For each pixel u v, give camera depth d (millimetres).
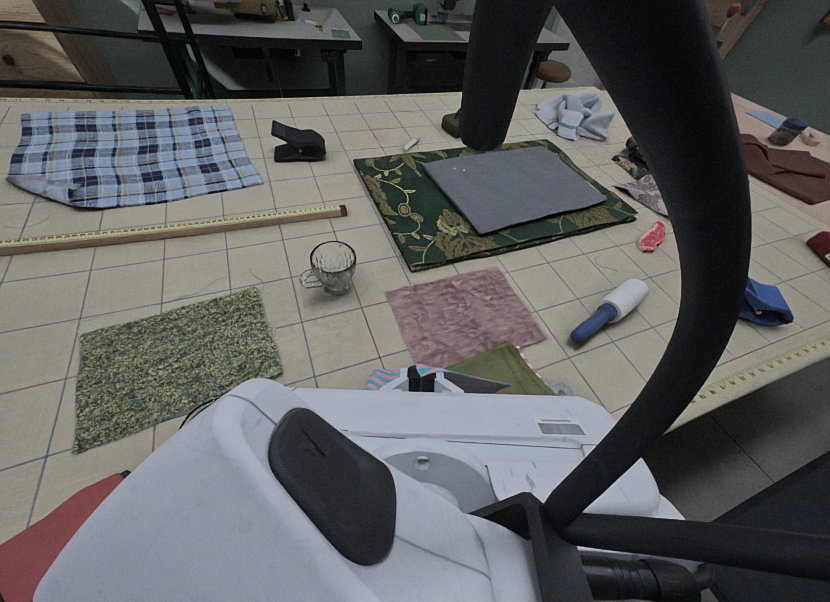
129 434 407
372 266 625
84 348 463
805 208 987
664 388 61
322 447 68
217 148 796
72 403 423
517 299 613
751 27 2436
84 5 1766
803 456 1448
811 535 64
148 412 422
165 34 1005
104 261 559
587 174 905
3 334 467
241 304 536
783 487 1353
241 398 63
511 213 728
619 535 75
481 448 145
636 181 936
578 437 150
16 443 392
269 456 58
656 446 1392
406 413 164
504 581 70
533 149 922
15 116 768
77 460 387
